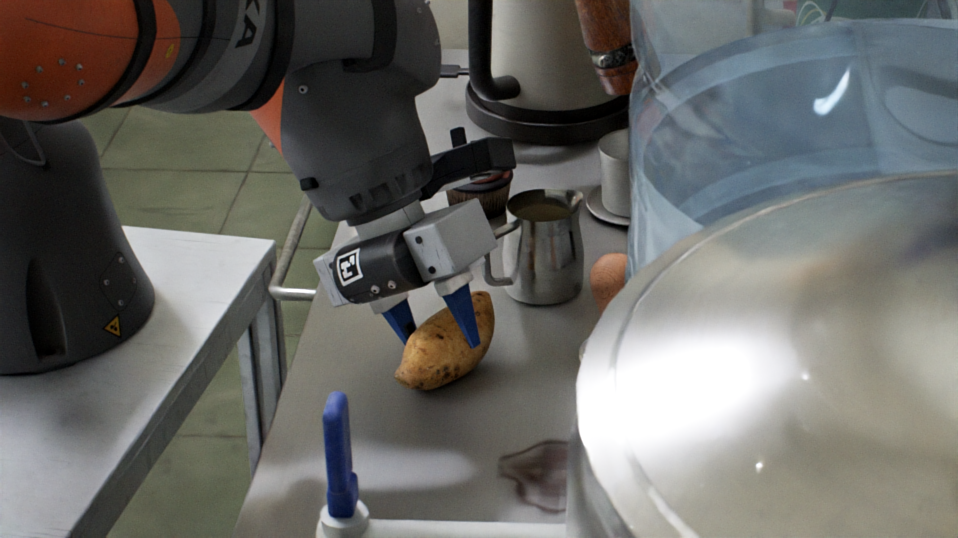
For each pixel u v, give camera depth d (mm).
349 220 1505
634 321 514
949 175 591
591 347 508
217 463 2918
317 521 1382
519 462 1449
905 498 428
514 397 1526
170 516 2802
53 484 1693
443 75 1972
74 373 1849
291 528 1375
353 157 1461
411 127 1488
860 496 431
